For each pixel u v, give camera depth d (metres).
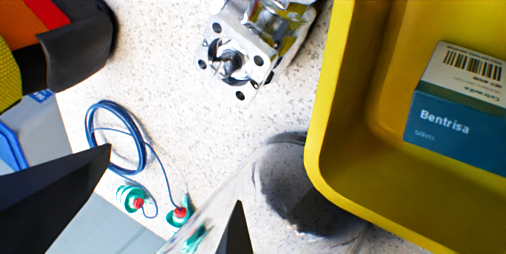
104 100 0.400
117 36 0.337
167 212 0.452
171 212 0.416
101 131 0.442
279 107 0.278
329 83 0.177
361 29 0.172
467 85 0.157
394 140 0.235
